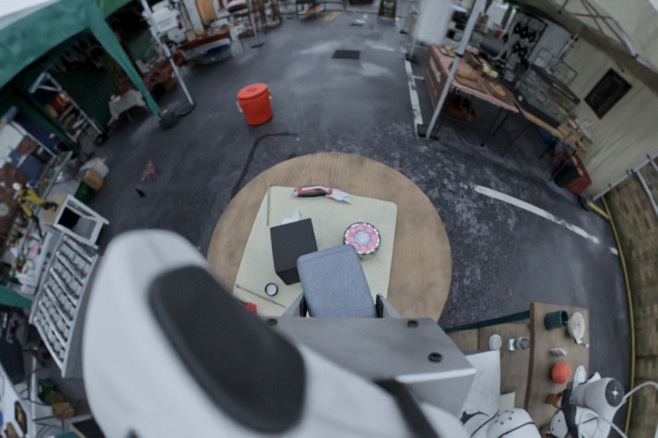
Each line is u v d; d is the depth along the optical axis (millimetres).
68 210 1297
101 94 1416
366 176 637
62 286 667
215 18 3089
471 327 1146
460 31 4669
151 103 1527
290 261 443
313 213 591
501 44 1847
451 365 87
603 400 250
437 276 574
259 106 1752
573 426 263
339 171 636
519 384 995
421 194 635
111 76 1071
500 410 925
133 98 1603
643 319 1542
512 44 2453
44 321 567
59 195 854
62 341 568
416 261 579
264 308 522
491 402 651
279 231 458
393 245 586
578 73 1390
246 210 587
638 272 1703
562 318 594
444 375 82
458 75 1435
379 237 541
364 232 541
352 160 651
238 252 555
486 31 2722
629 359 1602
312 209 594
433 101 1957
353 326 123
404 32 3508
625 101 854
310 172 630
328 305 210
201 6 2415
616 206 2082
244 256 550
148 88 1758
